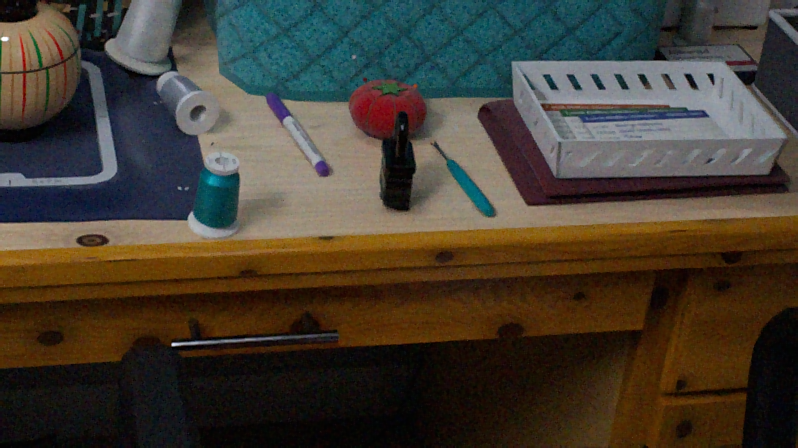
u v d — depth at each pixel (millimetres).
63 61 1358
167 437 1101
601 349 1592
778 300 1483
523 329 1435
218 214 1283
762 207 1415
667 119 1481
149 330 1348
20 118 1358
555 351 1721
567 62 1495
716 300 1467
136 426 1119
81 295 1273
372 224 1334
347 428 2288
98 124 1418
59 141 1408
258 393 2251
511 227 1349
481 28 1512
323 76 1503
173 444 1095
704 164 1404
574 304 1433
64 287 1266
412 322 1404
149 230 1297
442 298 1398
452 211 1363
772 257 1408
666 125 1471
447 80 1535
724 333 1489
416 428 2288
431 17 1495
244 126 1462
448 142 1469
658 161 1410
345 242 1306
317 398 2278
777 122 1562
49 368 2167
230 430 2262
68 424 2206
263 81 1507
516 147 1455
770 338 1356
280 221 1326
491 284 1402
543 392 1762
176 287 1289
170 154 1405
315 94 1512
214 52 1588
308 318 1364
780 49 1559
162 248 1275
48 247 1263
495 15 1507
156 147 1413
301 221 1329
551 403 1738
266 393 2254
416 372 2252
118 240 1280
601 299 1437
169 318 1346
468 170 1427
